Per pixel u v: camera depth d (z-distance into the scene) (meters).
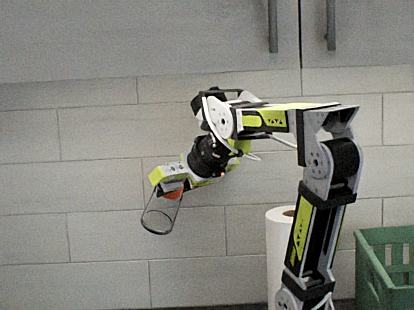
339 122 1.352
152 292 1.837
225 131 1.521
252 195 1.790
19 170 1.775
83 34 1.366
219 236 1.810
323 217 1.419
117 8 1.357
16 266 1.823
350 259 1.823
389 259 1.824
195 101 1.604
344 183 1.357
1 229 1.804
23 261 1.820
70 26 1.363
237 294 1.839
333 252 1.425
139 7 1.357
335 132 1.374
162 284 1.833
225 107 1.509
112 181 1.782
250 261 1.823
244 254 1.819
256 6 1.357
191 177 1.627
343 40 1.370
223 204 1.794
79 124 1.754
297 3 1.357
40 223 1.801
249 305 1.841
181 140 1.763
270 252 1.660
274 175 1.781
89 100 1.743
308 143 1.327
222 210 1.797
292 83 1.738
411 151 1.771
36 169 1.775
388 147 1.769
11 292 1.836
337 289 1.838
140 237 1.809
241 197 1.791
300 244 1.386
